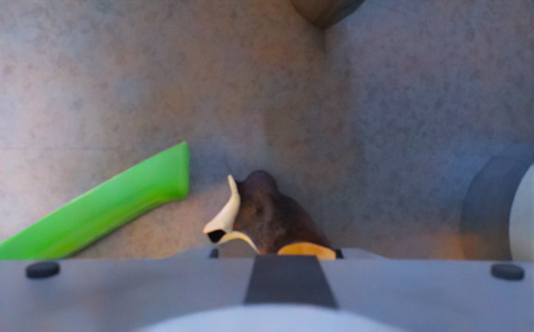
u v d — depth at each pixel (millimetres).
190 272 118
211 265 122
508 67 261
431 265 123
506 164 236
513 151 244
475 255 240
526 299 106
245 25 241
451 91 256
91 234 207
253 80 241
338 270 119
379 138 249
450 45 257
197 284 111
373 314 98
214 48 239
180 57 236
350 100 248
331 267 121
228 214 225
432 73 255
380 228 247
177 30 236
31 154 224
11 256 198
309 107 244
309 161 243
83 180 227
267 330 55
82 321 96
